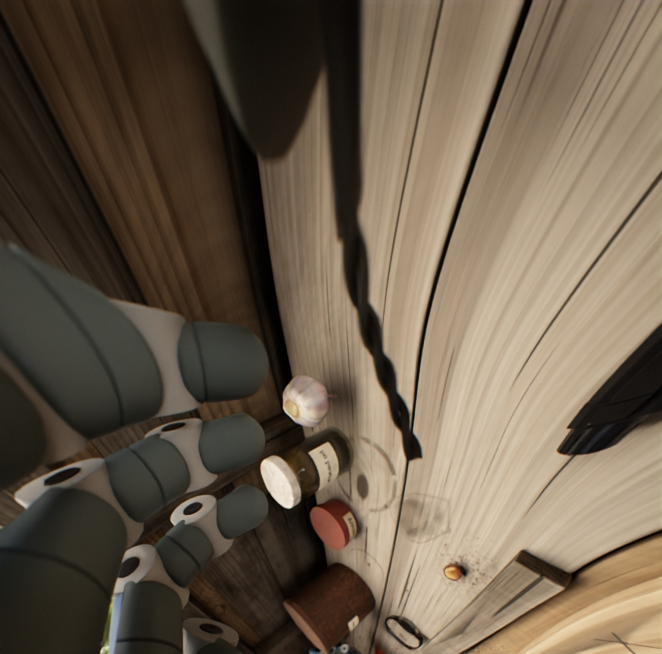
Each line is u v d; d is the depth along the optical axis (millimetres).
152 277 176
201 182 177
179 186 171
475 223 106
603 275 94
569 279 98
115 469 63
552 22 92
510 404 126
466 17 100
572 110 92
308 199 147
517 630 228
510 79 97
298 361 240
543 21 93
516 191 99
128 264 168
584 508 128
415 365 155
